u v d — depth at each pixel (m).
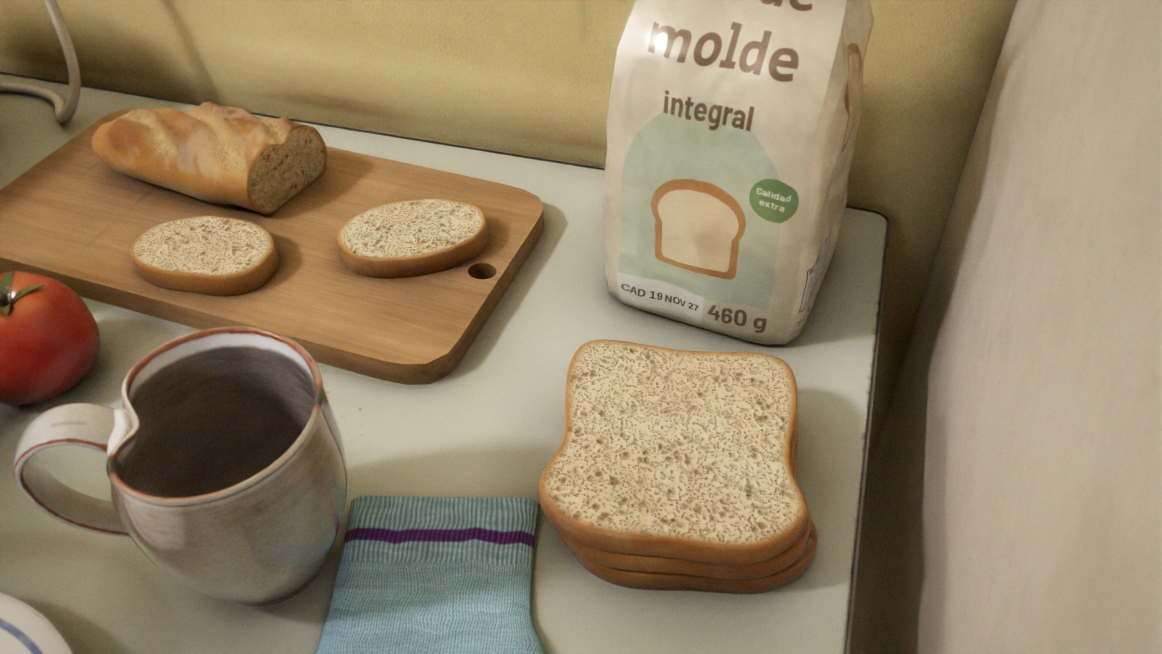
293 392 0.415
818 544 0.440
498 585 0.417
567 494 0.413
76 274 0.562
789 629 0.409
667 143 0.467
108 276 0.560
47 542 0.447
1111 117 0.298
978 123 0.565
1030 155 0.404
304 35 0.685
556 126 0.675
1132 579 0.214
